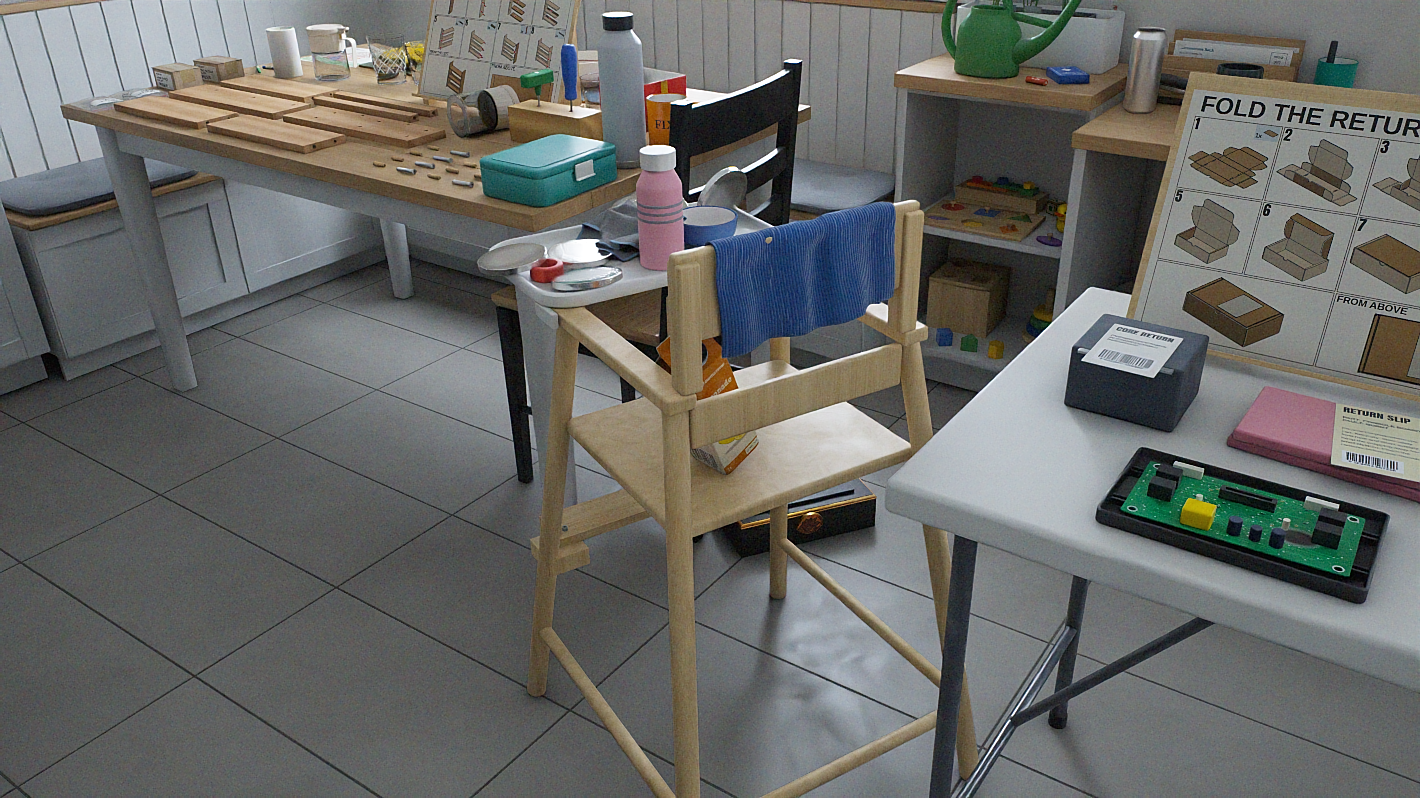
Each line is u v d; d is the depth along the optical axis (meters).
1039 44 2.424
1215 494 1.072
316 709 1.896
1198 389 1.271
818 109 3.104
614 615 2.106
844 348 2.870
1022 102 2.417
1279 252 1.308
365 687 1.942
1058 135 2.758
